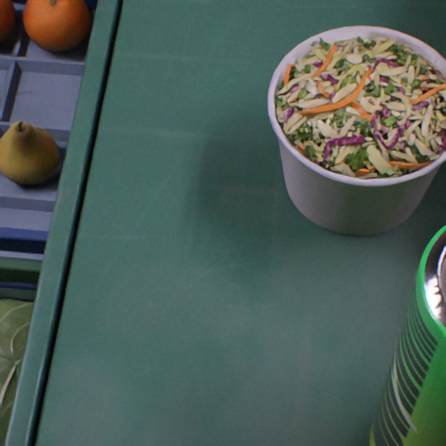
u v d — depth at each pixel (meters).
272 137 0.576
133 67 0.600
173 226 0.549
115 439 0.493
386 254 0.541
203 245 0.543
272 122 0.507
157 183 0.562
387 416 0.434
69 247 0.548
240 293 0.530
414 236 0.546
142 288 0.531
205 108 0.586
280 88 0.512
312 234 0.546
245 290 0.531
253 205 0.555
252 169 0.566
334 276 0.534
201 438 0.493
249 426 0.496
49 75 1.294
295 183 0.530
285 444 0.491
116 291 0.530
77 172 0.565
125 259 0.539
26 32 1.318
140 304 0.527
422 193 0.531
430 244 0.366
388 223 0.538
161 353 0.514
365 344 0.516
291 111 0.503
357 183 0.489
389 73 0.503
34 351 0.514
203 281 0.533
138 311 0.525
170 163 0.568
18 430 0.495
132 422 0.497
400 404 0.412
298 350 0.515
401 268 0.537
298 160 0.497
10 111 1.265
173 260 0.539
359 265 0.538
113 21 0.618
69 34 1.271
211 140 0.575
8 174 1.188
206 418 0.498
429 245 0.366
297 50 0.527
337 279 0.534
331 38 0.535
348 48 0.516
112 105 0.587
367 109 0.493
